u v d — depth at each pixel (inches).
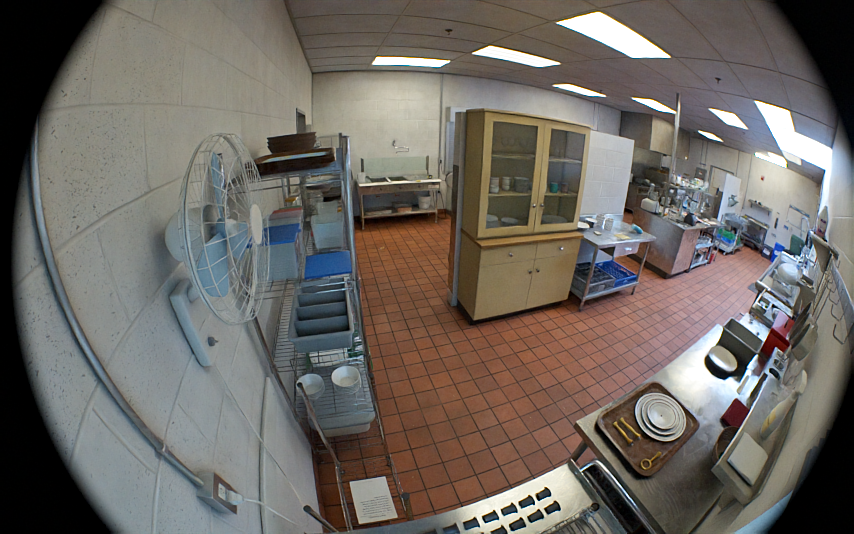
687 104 135.07
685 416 33.44
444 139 225.66
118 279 11.79
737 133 146.11
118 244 11.99
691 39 49.29
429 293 137.24
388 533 22.40
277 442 38.65
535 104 234.84
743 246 229.47
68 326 5.92
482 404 81.07
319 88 178.08
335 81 179.61
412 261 167.03
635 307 126.22
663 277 154.38
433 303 129.90
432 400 82.37
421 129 216.47
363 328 46.04
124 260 12.70
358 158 211.00
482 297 108.59
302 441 54.32
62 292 5.51
